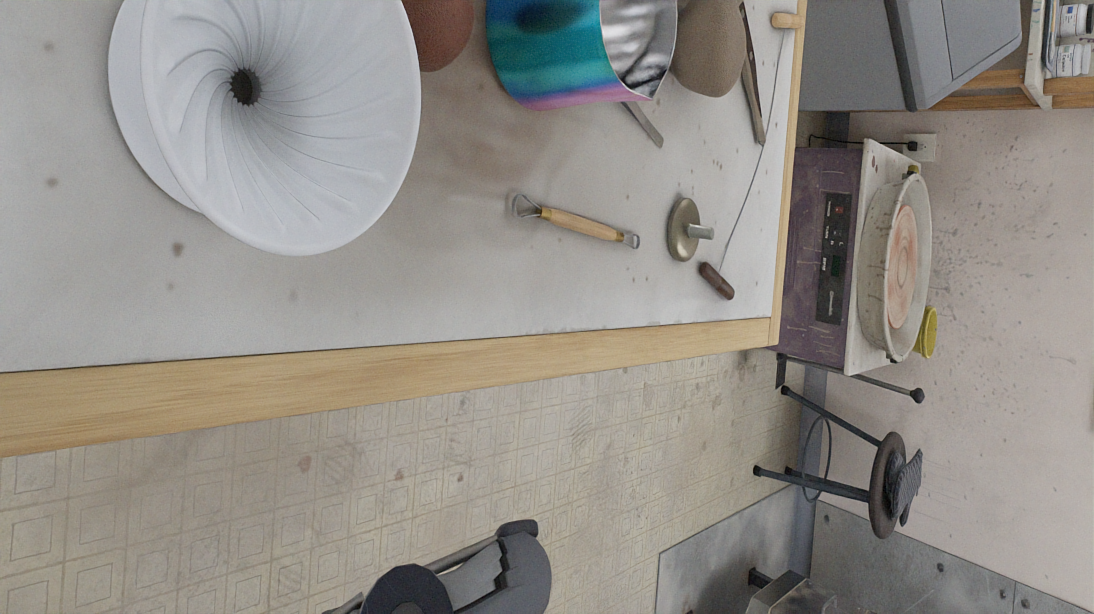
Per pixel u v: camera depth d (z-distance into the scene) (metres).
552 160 0.511
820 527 2.806
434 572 0.123
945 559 2.472
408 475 1.374
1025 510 2.320
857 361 2.166
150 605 1.036
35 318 0.286
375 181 0.312
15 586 0.914
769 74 0.768
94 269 0.300
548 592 0.126
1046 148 2.314
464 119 0.446
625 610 1.998
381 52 0.315
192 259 0.329
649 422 2.019
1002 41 1.715
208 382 0.339
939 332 2.528
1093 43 2.222
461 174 0.447
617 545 1.942
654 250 0.622
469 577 0.121
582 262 0.547
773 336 0.829
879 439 2.668
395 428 1.343
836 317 2.156
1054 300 2.283
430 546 1.430
